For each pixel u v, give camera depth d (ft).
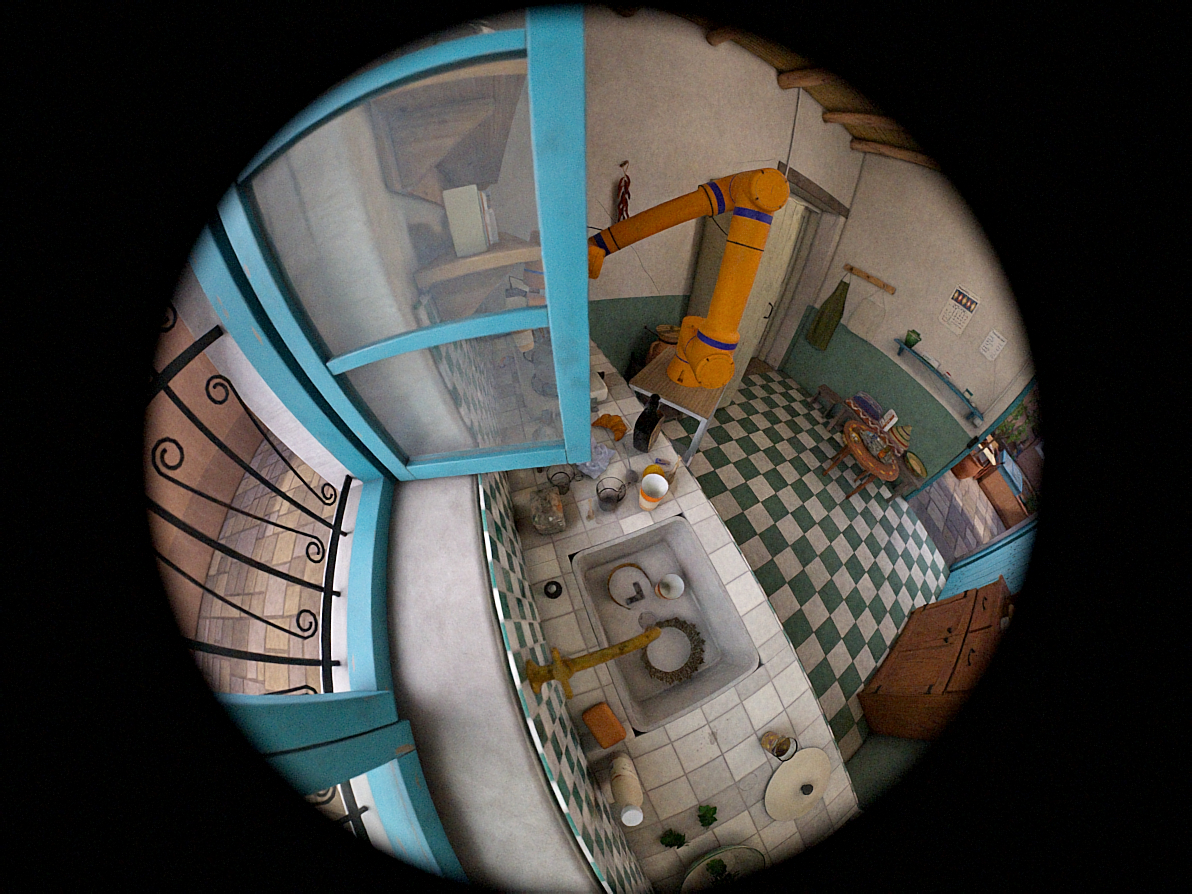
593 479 2.617
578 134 0.359
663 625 2.100
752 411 7.501
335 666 0.679
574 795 0.568
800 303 6.997
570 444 1.375
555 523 2.042
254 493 5.141
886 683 1.841
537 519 1.983
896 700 1.382
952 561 3.207
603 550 2.200
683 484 2.563
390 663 0.784
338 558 1.092
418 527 1.280
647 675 1.844
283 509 4.916
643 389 3.580
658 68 1.308
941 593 2.754
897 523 4.533
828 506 5.178
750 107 1.793
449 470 1.409
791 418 7.348
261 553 3.837
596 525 2.296
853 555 4.241
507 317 0.789
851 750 1.483
